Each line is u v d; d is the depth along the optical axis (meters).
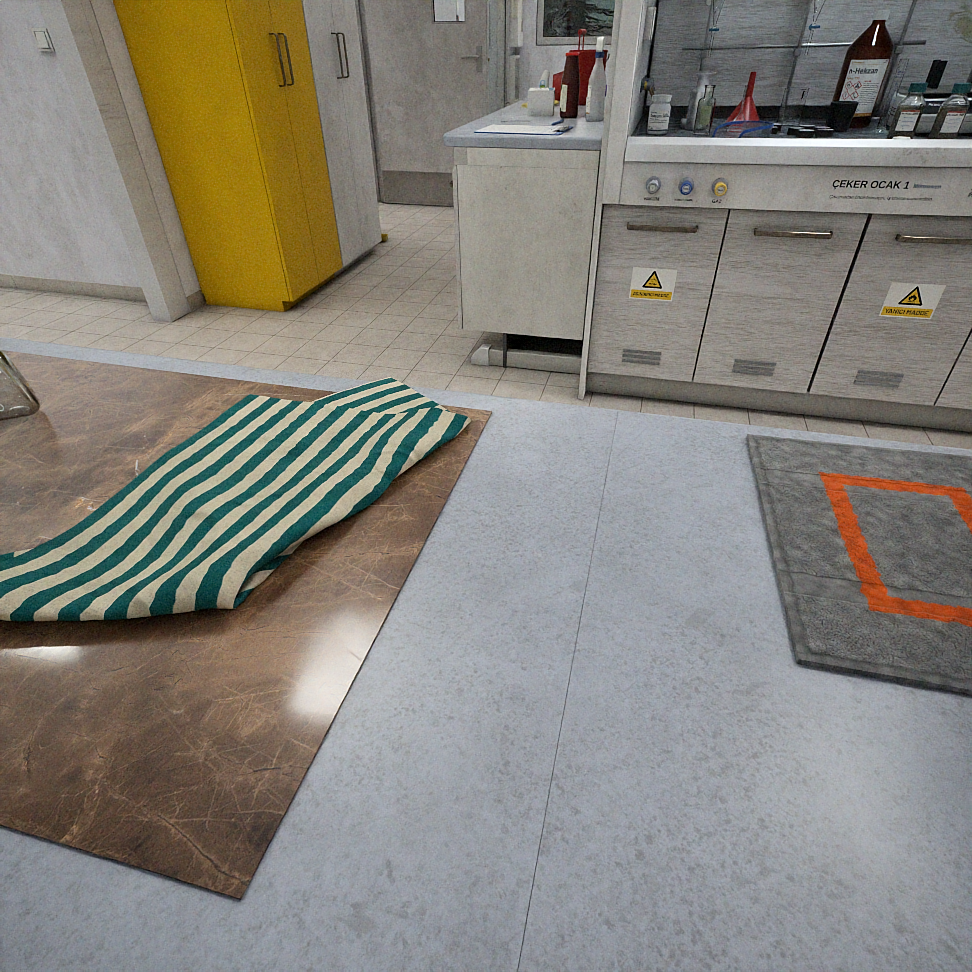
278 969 0.239
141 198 2.871
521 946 0.244
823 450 0.519
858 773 0.299
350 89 3.475
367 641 0.364
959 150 1.699
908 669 0.342
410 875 0.265
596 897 0.257
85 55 2.518
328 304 3.349
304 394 0.616
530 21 8.502
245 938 0.248
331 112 3.317
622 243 2.089
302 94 3.041
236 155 2.837
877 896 0.258
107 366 0.672
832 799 0.289
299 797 0.292
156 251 2.997
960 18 2.099
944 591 0.389
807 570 0.405
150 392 0.623
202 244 3.153
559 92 3.159
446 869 0.266
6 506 0.473
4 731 0.321
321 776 0.300
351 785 0.296
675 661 0.352
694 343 2.226
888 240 1.892
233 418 0.576
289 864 0.269
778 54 2.265
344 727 0.321
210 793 0.293
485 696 0.335
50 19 2.445
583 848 0.272
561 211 2.258
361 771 0.302
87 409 0.595
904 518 0.446
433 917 0.252
